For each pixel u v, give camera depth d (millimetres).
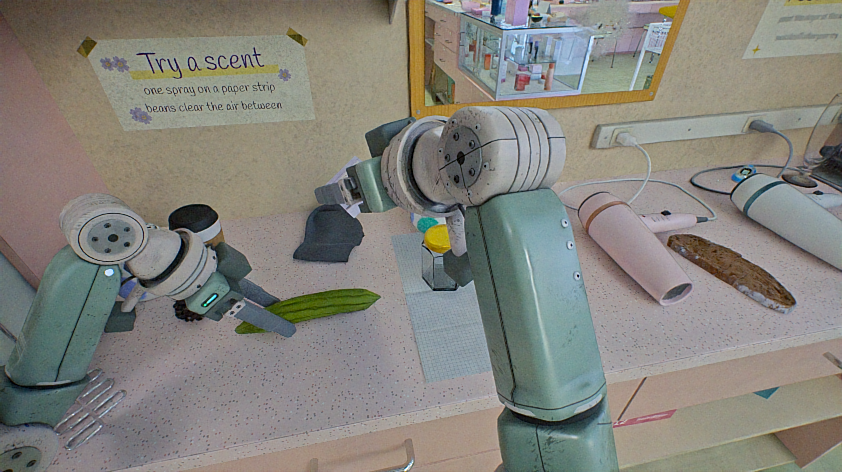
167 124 595
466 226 203
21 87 494
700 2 642
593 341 188
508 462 186
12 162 467
